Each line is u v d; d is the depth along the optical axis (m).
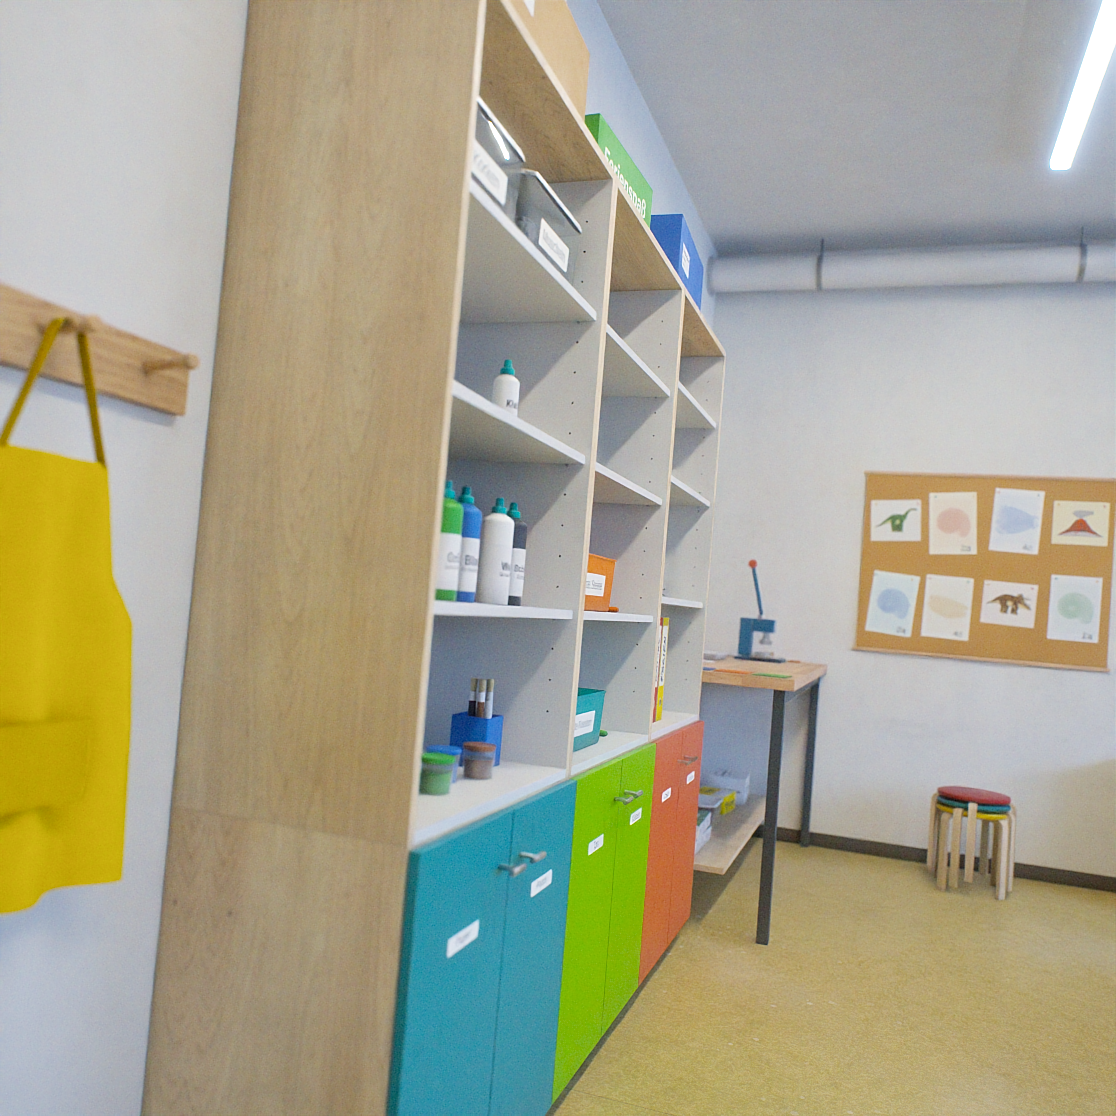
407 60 1.433
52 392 1.234
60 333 1.182
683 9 3.112
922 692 4.735
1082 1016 2.908
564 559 2.025
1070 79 3.326
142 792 1.428
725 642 5.061
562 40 1.810
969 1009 2.890
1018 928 3.745
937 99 3.516
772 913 3.681
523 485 2.065
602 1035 2.318
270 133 1.505
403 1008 1.339
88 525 1.228
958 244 4.800
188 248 1.447
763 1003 2.809
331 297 1.449
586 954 2.147
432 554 1.368
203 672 1.480
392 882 1.355
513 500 2.071
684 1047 2.482
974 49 3.200
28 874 1.159
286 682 1.431
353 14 1.469
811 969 3.117
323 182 1.467
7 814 1.135
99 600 1.248
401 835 1.355
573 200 2.071
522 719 2.032
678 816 3.009
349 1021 1.362
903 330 4.874
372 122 1.446
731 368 5.144
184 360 1.322
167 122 1.392
